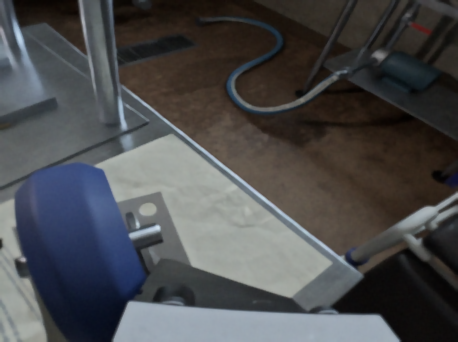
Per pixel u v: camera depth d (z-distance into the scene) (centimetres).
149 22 209.2
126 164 38.9
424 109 147.6
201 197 37.1
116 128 42.1
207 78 176.4
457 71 166.9
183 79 172.9
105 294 9.2
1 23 47.8
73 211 10.0
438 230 65.6
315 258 33.8
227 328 5.4
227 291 8.0
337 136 157.9
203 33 208.6
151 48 191.6
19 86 45.1
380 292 72.2
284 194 130.0
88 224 9.7
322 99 176.9
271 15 227.3
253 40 210.9
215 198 37.2
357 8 185.5
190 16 222.0
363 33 190.8
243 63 191.0
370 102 180.7
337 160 146.8
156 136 42.7
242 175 133.7
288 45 212.4
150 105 155.5
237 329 5.4
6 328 25.3
